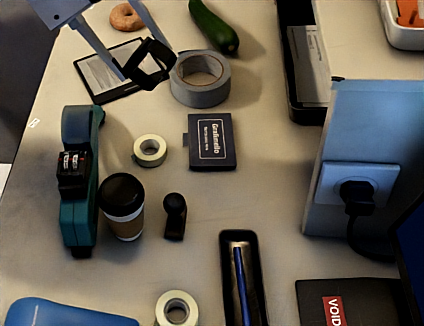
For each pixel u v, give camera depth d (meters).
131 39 1.106
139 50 0.624
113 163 0.877
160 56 0.618
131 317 0.691
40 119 0.972
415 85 0.505
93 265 0.750
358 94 0.538
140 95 0.983
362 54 0.534
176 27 1.115
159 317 0.667
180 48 1.064
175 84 0.935
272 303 0.680
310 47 1.008
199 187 0.821
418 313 0.554
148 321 0.684
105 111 0.965
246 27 1.085
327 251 0.720
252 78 0.977
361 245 0.720
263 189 0.804
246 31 1.076
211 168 0.838
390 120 0.557
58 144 0.923
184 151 0.876
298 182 0.804
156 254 0.750
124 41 1.104
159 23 1.132
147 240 0.767
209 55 0.972
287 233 0.747
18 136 1.725
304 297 0.665
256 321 0.664
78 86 1.023
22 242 0.792
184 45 1.070
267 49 1.029
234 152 0.845
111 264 0.748
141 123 0.933
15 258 0.774
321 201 0.663
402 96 0.531
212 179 0.829
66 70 1.061
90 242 0.738
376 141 0.583
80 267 0.751
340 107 0.555
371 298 0.637
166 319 0.672
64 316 0.641
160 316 0.668
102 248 0.768
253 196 0.797
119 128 0.931
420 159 0.593
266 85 0.960
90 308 0.706
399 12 0.564
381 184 0.620
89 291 0.723
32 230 0.805
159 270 0.732
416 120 0.551
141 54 0.624
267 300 0.684
